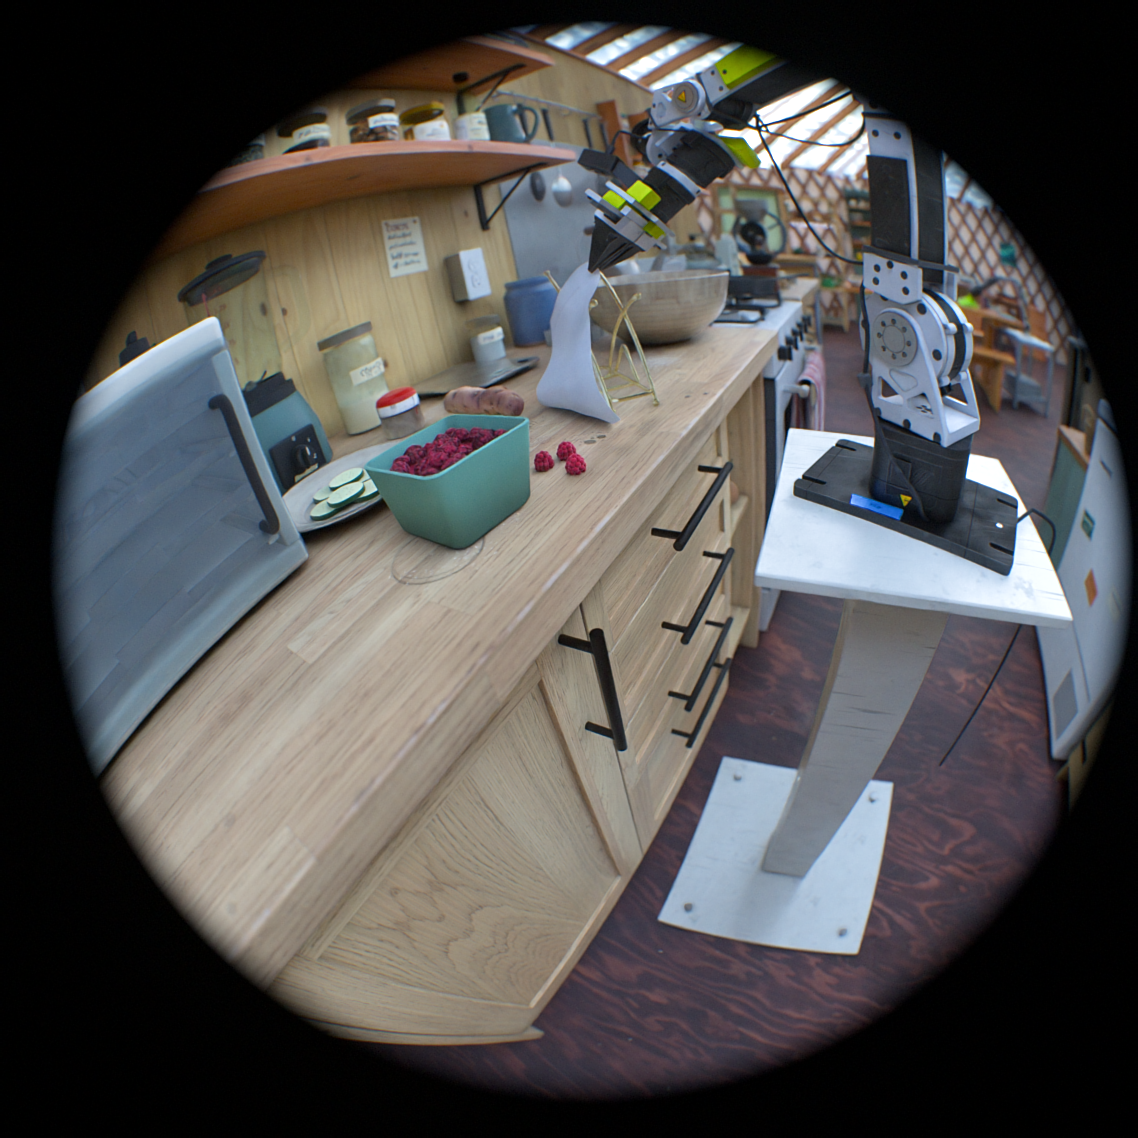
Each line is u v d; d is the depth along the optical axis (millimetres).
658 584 594
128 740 232
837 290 4522
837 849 837
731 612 1298
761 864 862
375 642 294
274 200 424
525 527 376
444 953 338
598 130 1166
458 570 344
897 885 718
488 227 932
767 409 1008
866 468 399
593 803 549
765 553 343
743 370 651
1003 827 700
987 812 756
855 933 655
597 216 425
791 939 695
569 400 536
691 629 607
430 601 320
